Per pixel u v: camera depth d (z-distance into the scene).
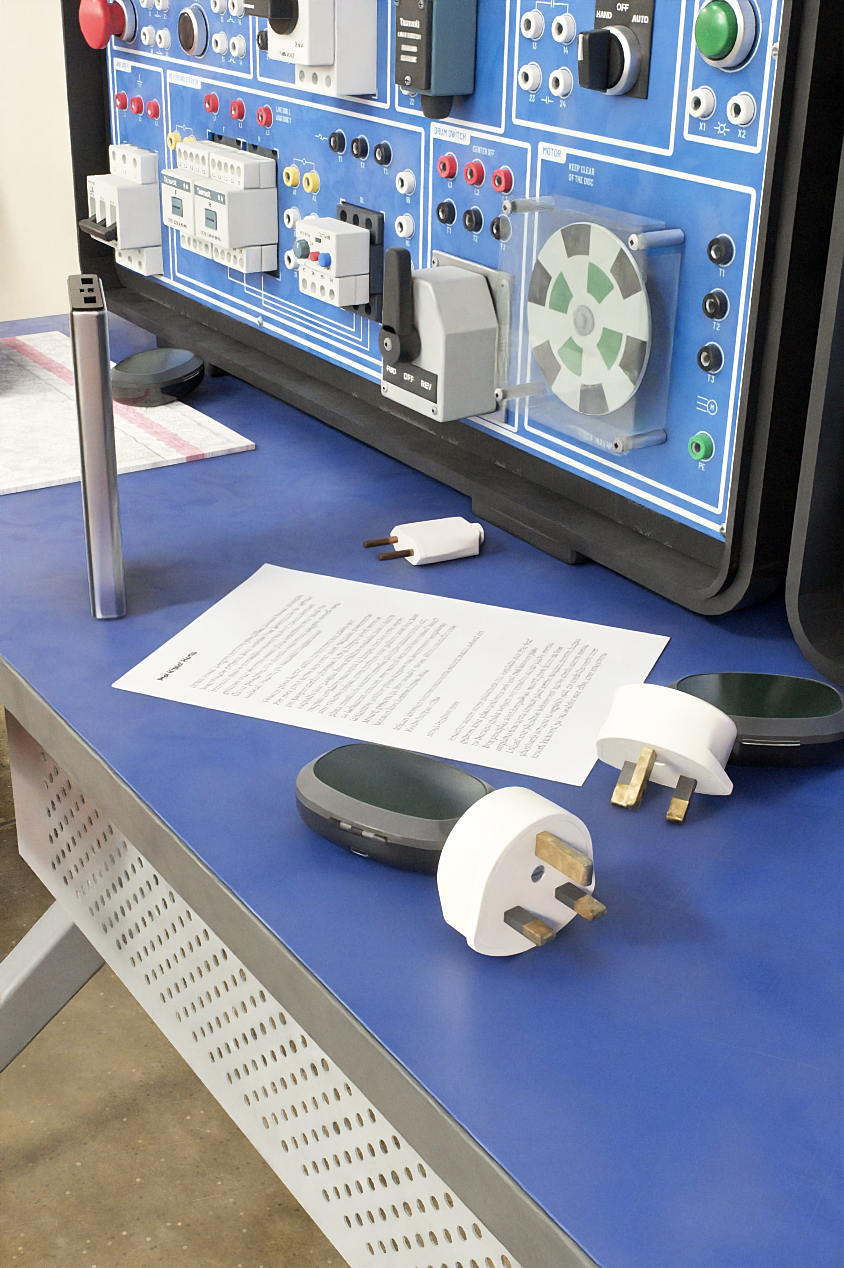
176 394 1.042
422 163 0.875
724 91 0.680
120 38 1.132
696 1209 0.422
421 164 0.876
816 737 0.623
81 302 0.694
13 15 2.204
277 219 1.020
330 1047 0.507
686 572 0.753
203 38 1.041
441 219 0.863
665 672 0.712
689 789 0.597
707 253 0.703
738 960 0.521
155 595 0.775
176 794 0.607
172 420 1.014
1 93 2.306
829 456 0.655
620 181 0.746
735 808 0.608
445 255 0.871
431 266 0.890
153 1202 1.421
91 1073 1.573
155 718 0.662
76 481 0.918
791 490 0.700
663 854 0.578
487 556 0.831
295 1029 0.871
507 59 0.795
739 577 0.713
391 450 0.934
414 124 0.873
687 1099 0.461
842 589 0.692
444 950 0.522
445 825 0.550
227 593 0.780
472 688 0.692
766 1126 0.451
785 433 0.684
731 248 0.696
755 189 0.678
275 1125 0.927
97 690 0.683
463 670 0.708
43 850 1.190
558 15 0.756
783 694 0.641
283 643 0.729
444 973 0.511
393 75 0.879
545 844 0.503
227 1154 1.477
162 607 0.763
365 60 0.886
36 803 1.178
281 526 0.862
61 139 2.163
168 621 0.749
